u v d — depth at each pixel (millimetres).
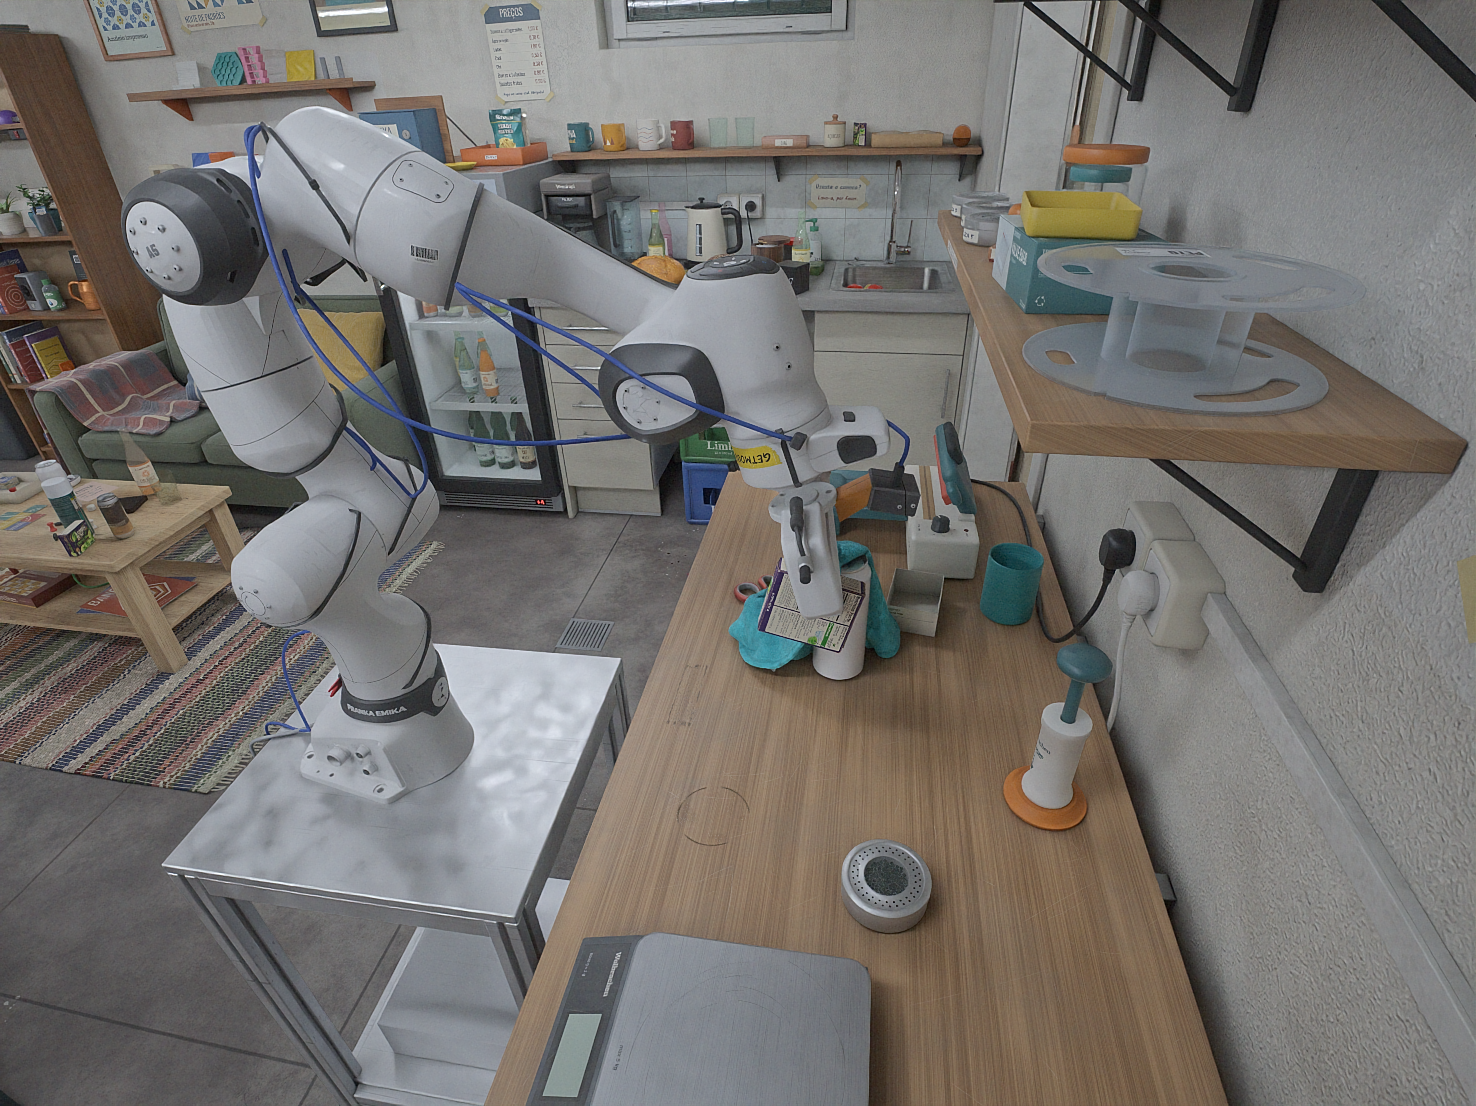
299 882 839
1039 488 1429
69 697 2201
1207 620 695
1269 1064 564
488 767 980
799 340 576
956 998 617
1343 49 551
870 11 2445
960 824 764
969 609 1070
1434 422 438
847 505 660
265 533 743
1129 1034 588
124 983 1476
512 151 2522
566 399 2773
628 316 698
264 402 705
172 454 2820
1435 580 438
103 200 3104
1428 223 457
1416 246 467
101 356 3639
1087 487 1143
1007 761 832
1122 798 784
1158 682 834
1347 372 514
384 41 2720
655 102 2693
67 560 2063
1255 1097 578
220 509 2420
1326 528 523
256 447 721
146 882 1674
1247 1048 597
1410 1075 423
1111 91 1080
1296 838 557
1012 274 694
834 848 744
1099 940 655
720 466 2825
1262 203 665
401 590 2651
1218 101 761
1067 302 643
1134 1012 602
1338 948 498
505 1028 1166
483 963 1256
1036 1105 548
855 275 2786
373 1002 1444
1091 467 1129
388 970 1498
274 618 737
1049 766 737
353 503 799
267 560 718
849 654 922
